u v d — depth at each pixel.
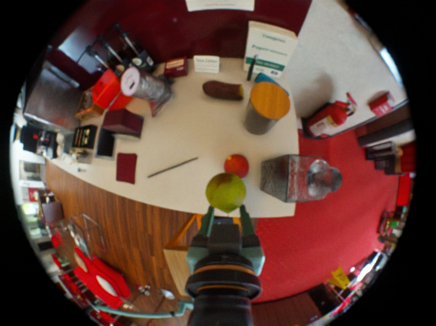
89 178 0.439
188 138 0.410
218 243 0.096
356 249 0.789
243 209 0.212
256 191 0.371
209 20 0.252
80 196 1.441
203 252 0.105
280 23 0.208
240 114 0.405
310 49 0.270
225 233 0.110
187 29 0.291
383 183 0.853
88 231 1.332
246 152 0.388
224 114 0.410
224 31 0.301
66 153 0.440
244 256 0.094
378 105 0.220
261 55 0.323
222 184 0.201
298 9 0.115
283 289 0.954
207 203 0.380
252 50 0.311
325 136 1.143
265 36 0.237
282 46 0.252
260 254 0.093
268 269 1.066
